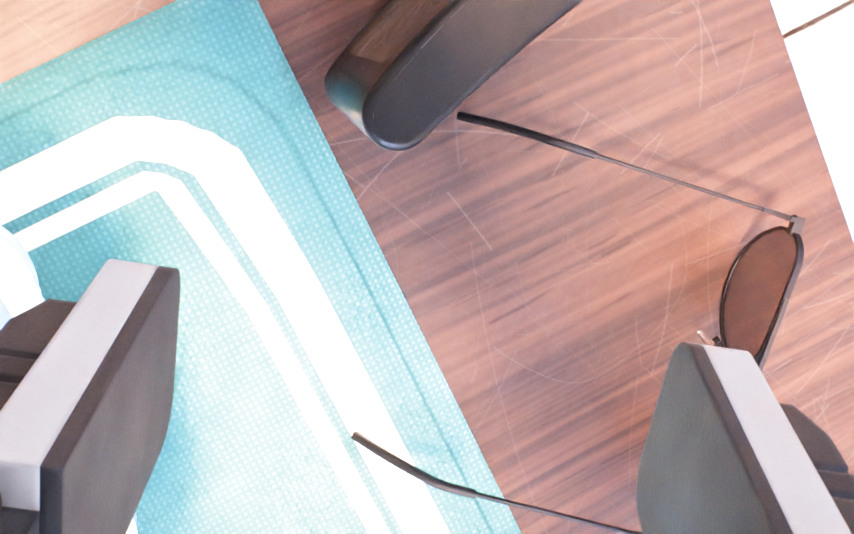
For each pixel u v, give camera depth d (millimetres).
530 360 438
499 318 431
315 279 410
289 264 407
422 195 413
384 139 256
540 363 439
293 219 403
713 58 422
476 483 444
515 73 408
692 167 431
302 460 427
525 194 420
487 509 448
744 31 422
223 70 385
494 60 256
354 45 356
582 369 443
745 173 436
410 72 253
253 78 388
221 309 406
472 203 417
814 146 439
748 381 100
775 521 80
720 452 92
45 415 78
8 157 378
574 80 413
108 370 85
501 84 408
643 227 433
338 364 420
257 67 387
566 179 422
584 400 447
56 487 73
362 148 404
